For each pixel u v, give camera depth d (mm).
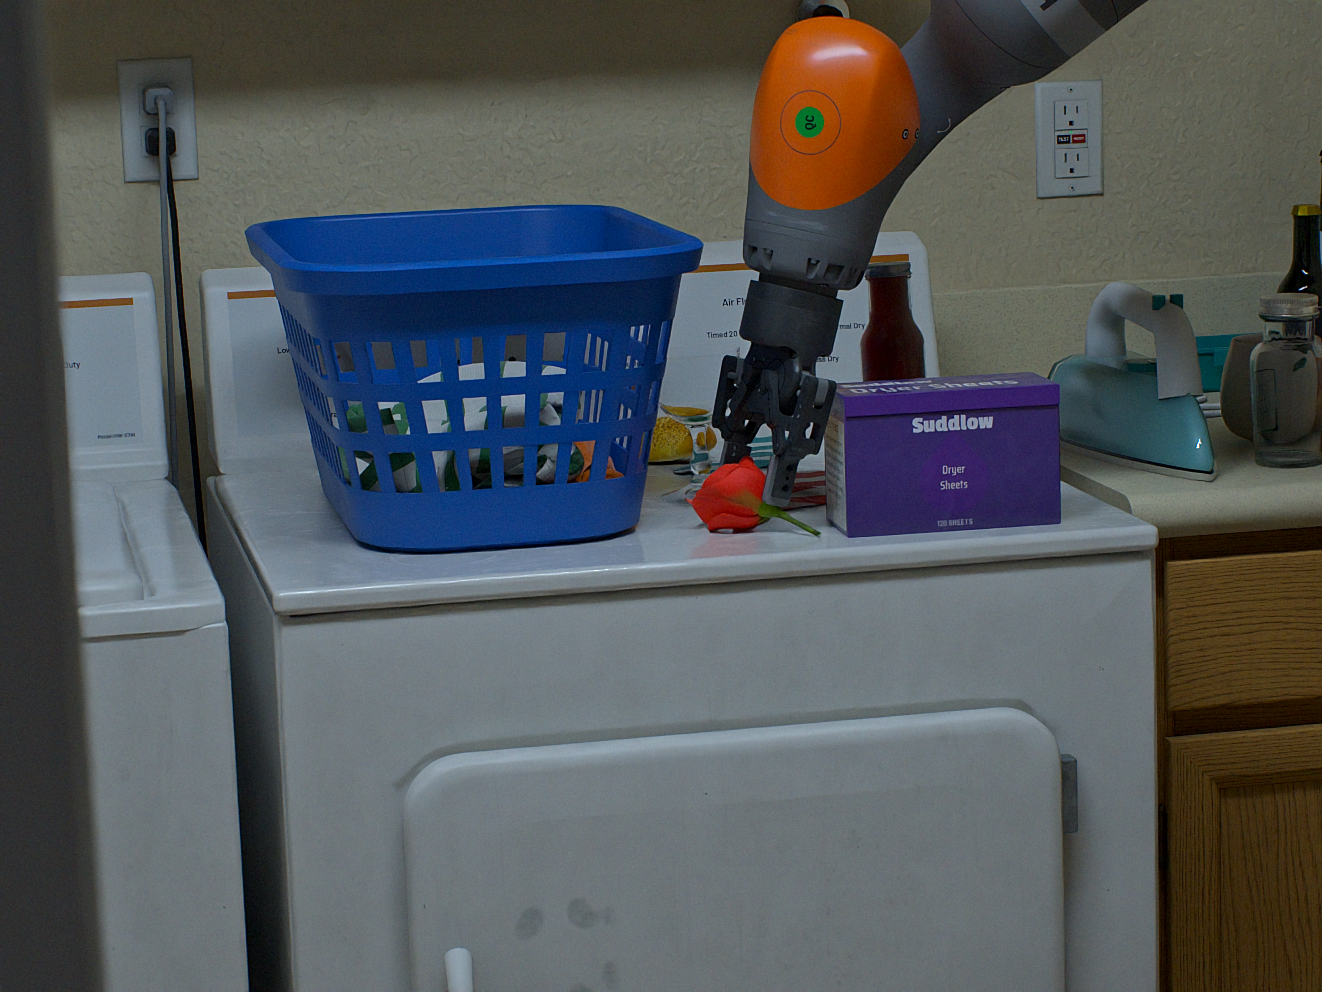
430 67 3172
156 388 2974
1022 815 2564
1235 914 2805
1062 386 2970
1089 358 2974
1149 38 3316
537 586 2479
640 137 3225
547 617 2490
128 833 2430
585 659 2502
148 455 2960
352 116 3164
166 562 2565
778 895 2532
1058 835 2576
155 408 2971
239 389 2987
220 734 2432
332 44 3149
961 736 2545
